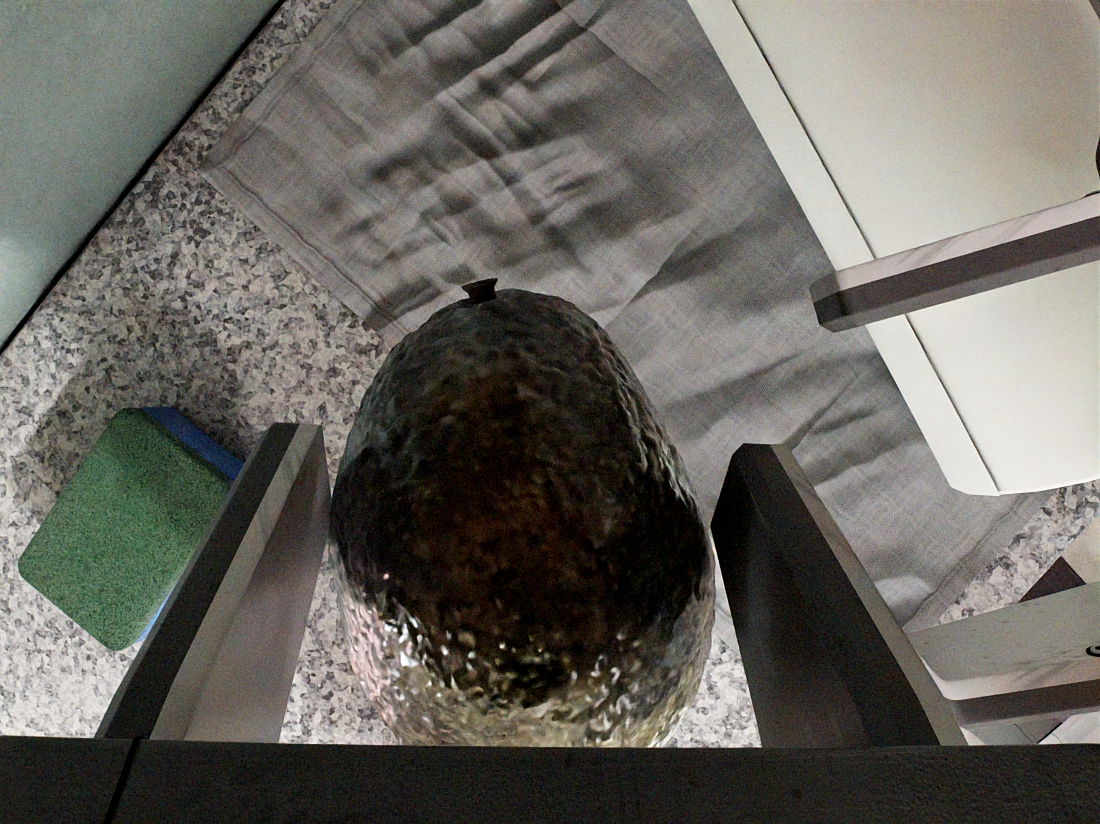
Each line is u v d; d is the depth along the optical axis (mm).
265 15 337
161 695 66
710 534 318
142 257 339
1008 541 308
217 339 336
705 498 318
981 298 219
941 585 311
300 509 101
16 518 345
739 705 319
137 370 340
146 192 338
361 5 328
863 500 313
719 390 317
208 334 337
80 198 325
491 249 324
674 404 319
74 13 259
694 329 317
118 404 341
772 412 315
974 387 230
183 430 321
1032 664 104
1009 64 204
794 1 226
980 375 227
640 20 317
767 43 240
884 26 213
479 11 323
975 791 53
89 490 308
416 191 326
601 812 50
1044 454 221
